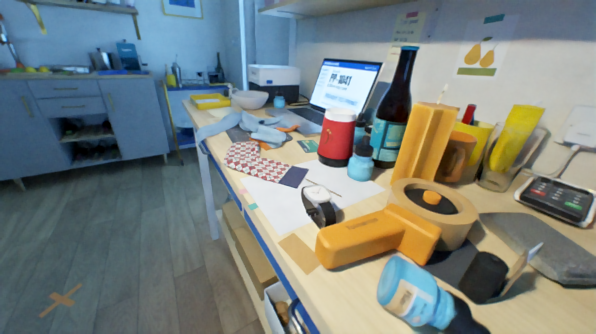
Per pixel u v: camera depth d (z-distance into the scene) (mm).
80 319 961
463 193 419
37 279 1112
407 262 210
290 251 277
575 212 331
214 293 1091
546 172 515
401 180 355
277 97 962
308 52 1186
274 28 1987
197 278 1158
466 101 621
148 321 967
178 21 2131
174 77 2058
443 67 654
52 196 1706
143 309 1010
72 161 1882
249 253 944
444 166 438
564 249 276
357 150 423
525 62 509
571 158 478
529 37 496
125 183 1912
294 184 411
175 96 2374
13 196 1683
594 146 431
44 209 1571
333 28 998
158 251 1298
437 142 355
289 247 282
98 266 1192
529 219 325
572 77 456
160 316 987
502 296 237
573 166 478
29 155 1636
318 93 931
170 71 2259
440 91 673
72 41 1812
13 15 1606
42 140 1641
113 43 1948
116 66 2020
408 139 382
